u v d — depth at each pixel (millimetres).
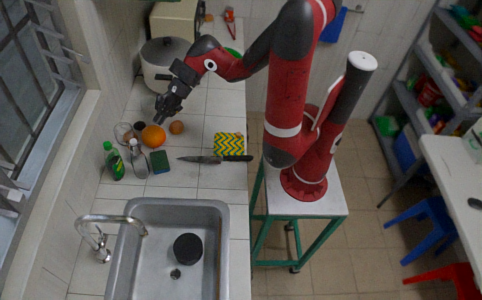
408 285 1837
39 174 751
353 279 1834
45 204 735
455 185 1472
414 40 2111
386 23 2034
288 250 1914
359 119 2818
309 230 2022
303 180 1119
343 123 901
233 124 1342
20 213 669
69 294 820
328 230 1275
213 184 1127
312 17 582
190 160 1176
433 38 2119
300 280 1798
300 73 650
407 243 2034
